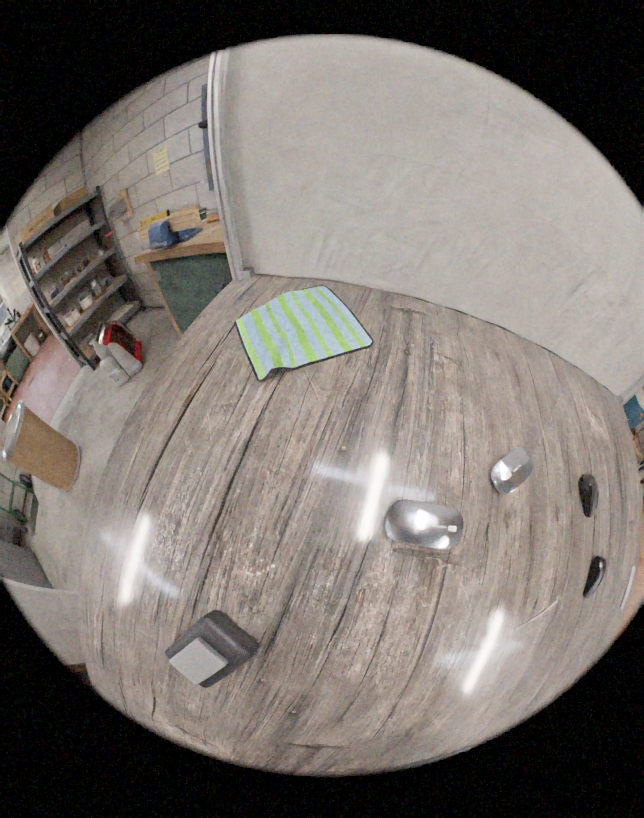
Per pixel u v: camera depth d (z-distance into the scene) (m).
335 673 0.143
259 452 0.299
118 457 0.273
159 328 1.653
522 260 0.321
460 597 0.195
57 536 0.599
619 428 0.335
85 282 1.125
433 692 0.104
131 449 0.284
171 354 0.392
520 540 0.227
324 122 0.192
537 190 0.163
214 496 0.263
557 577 0.173
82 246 0.868
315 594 0.208
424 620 0.183
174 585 0.190
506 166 0.160
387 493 0.276
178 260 0.702
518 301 0.412
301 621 0.187
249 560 0.225
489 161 0.170
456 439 0.318
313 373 0.372
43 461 0.592
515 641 0.127
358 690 0.124
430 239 0.379
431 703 0.088
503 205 0.242
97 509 0.219
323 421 0.328
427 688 0.112
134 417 0.314
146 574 0.188
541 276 0.324
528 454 0.289
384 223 0.373
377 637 0.175
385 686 0.125
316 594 0.208
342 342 0.409
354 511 0.264
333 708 0.101
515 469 0.265
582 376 0.437
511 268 0.350
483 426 0.331
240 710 0.080
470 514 0.258
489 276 0.394
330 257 0.483
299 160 0.276
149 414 0.319
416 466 0.296
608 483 0.246
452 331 0.455
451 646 0.153
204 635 0.134
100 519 0.212
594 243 0.155
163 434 0.303
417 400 0.353
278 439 0.311
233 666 0.116
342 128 0.202
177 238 0.618
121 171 0.494
